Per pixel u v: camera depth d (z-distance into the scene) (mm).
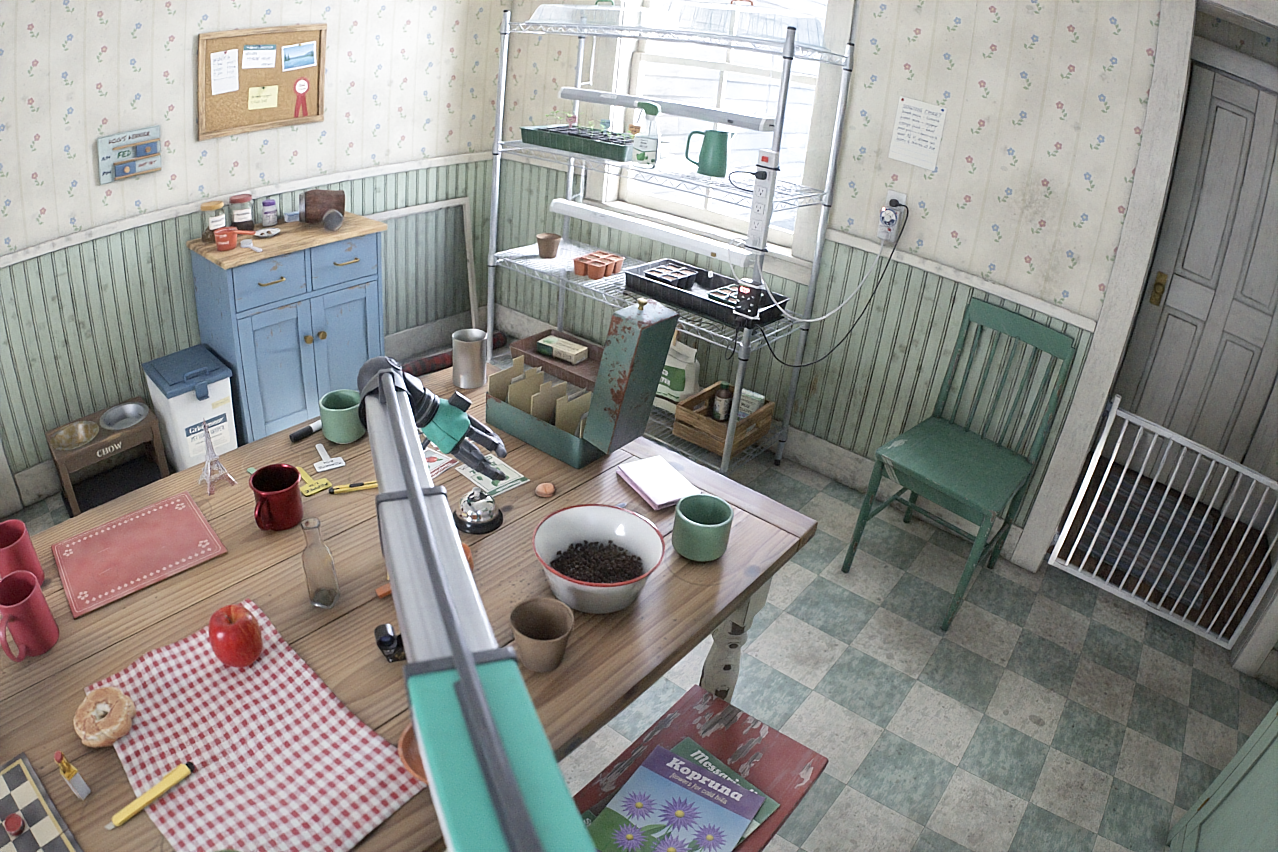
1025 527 2405
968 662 2026
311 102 2540
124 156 2013
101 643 832
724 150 2355
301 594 1002
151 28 1883
